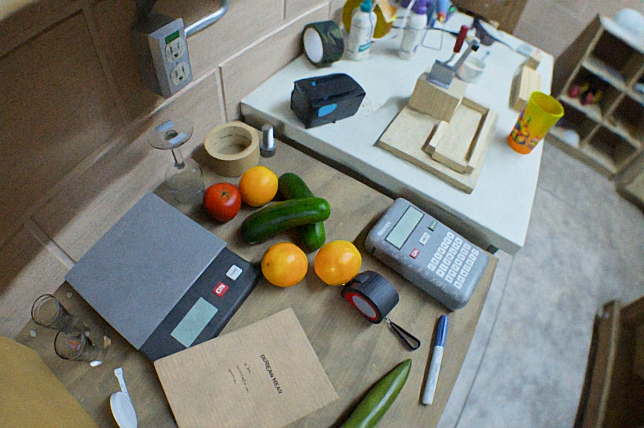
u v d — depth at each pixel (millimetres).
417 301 531
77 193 443
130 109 463
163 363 402
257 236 529
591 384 1223
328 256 484
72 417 329
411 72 829
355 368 466
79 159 420
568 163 2123
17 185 344
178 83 449
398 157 652
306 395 435
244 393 428
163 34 383
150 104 494
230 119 713
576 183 2021
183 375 411
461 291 493
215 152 595
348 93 655
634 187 1875
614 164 2059
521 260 1639
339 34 729
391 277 550
